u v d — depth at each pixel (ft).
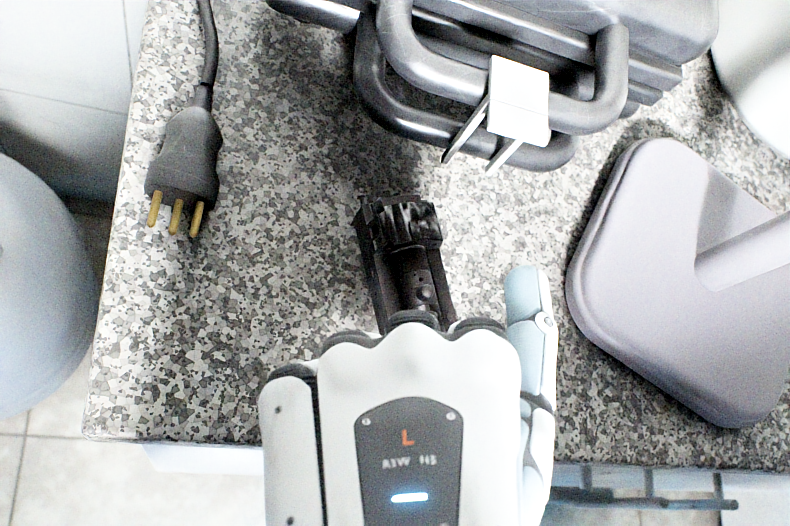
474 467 0.522
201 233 1.004
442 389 0.571
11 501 3.215
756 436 1.301
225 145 1.054
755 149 1.515
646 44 1.104
